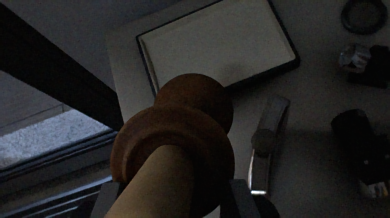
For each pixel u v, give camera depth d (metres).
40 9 0.448
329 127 0.388
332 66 0.408
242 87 0.414
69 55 0.561
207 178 0.099
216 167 0.099
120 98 0.460
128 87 0.462
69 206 1.284
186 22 0.459
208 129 0.101
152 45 0.466
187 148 0.100
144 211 0.053
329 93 0.399
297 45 0.426
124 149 0.103
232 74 0.427
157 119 0.101
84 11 0.476
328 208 0.364
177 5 0.483
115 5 0.483
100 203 0.085
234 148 0.406
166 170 0.074
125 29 0.491
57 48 0.569
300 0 0.443
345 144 0.349
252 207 0.084
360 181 0.341
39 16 0.459
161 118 0.101
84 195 1.283
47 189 1.330
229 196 0.089
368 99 0.388
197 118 0.102
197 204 0.099
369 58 0.357
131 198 0.059
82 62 0.591
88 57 0.582
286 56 0.418
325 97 0.399
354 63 0.359
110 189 0.091
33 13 0.451
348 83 0.398
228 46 0.440
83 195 1.284
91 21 0.499
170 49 0.458
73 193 1.295
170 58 0.453
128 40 0.484
